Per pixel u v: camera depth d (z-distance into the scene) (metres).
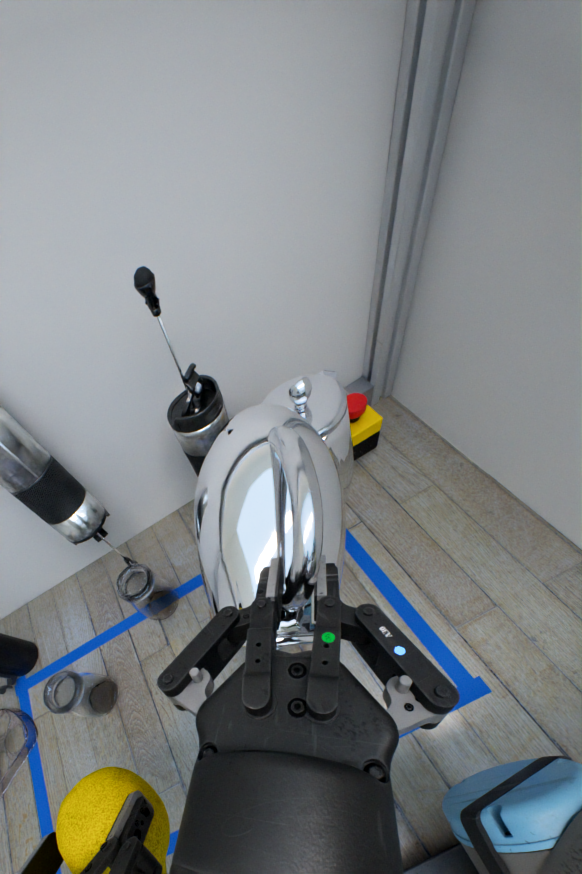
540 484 0.391
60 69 0.214
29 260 0.275
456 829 0.197
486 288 0.336
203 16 0.221
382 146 0.313
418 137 0.292
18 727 0.528
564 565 0.388
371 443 0.498
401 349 0.472
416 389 0.485
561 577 0.385
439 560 0.430
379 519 0.472
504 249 0.306
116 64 0.221
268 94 0.259
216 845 0.080
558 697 0.349
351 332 0.455
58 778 0.479
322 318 0.422
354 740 0.111
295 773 0.084
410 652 0.128
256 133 0.273
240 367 0.427
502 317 0.336
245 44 0.237
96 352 0.347
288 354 0.441
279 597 0.175
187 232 0.303
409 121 0.290
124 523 0.558
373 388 0.513
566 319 0.292
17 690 0.552
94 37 0.211
